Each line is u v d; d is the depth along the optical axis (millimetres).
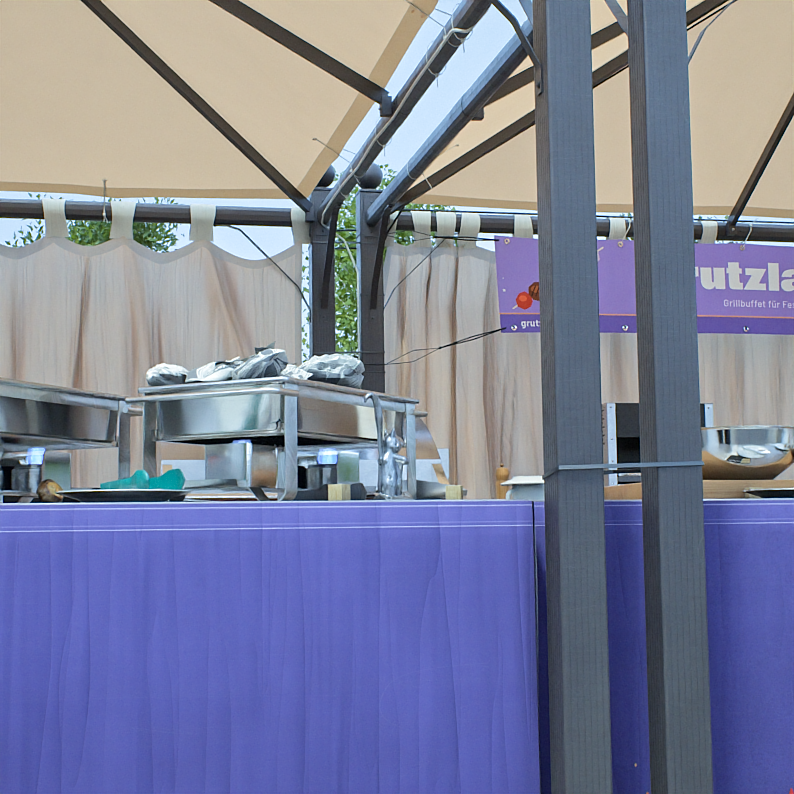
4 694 2499
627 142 5505
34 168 5274
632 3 2824
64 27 4782
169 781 2541
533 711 2689
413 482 3151
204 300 5574
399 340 5745
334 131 4713
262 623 2605
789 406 6056
